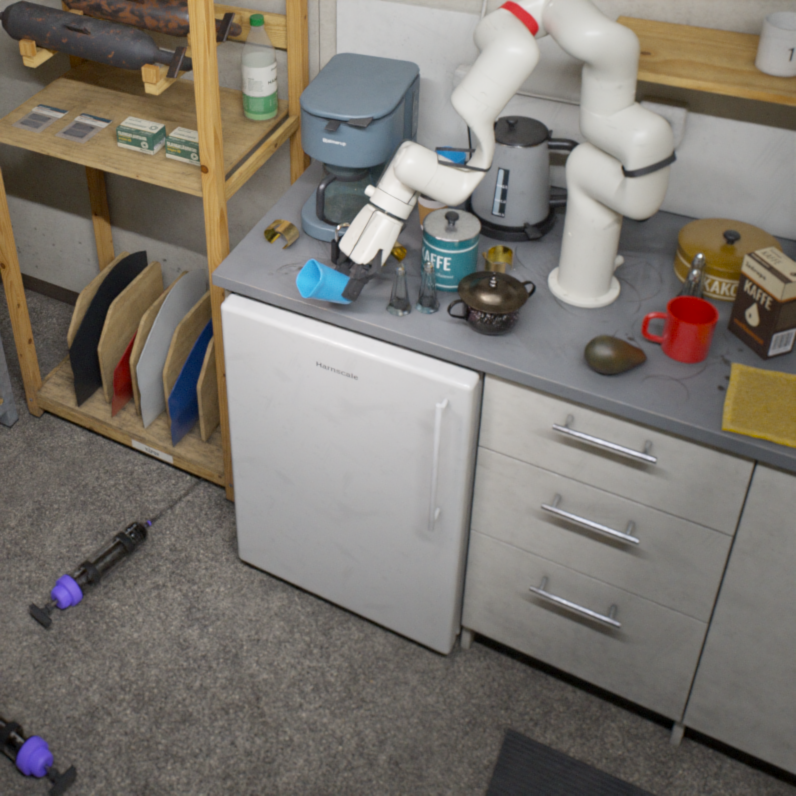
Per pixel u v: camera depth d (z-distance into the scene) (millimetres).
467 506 2212
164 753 2308
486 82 1807
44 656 2532
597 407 1861
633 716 2272
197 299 3046
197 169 2442
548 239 2224
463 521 2178
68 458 3048
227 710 2375
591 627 2155
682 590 1978
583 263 2007
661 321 1985
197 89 2220
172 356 2871
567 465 1987
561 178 2361
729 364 1877
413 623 2393
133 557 2742
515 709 2310
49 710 2418
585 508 2013
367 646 2469
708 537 1888
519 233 2214
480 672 2389
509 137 2159
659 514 1923
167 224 3165
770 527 1807
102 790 2256
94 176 3160
